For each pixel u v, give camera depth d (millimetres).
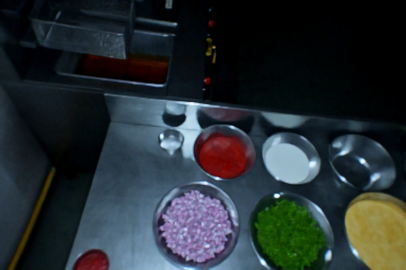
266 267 821
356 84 2636
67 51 1266
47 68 1183
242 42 2769
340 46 2907
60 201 1761
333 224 983
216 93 2383
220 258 828
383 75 2744
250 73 2555
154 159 1031
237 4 3088
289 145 1114
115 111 1046
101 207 919
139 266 843
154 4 1479
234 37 2812
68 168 1679
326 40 2934
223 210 921
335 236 961
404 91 2657
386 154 1071
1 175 1298
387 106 2530
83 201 1776
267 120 1060
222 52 2681
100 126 1354
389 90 2642
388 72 2775
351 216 943
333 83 2609
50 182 1668
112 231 885
